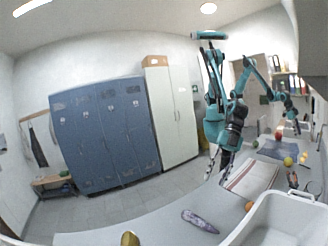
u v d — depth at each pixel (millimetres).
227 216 315
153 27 2037
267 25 1164
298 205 117
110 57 1881
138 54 2126
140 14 1508
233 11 1397
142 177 1871
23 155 1081
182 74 2063
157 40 2273
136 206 1355
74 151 1339
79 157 1377
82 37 1534
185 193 1506
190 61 2733
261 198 211
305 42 63
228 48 2214
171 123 2041
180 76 2046
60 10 670
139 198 1520
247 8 1181
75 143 1345
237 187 442
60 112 1209
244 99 3686
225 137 346
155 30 2177
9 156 666
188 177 1872
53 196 1323
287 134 738
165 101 1951
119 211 1254
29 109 1189
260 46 1527
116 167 1654
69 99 1260
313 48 63
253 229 207
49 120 1401
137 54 2117
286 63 1185
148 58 1831
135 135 1765
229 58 2290
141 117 1786
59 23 904
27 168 1090
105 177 1574
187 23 1997
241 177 499
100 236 269
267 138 802
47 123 1428
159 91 1885
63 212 1022
